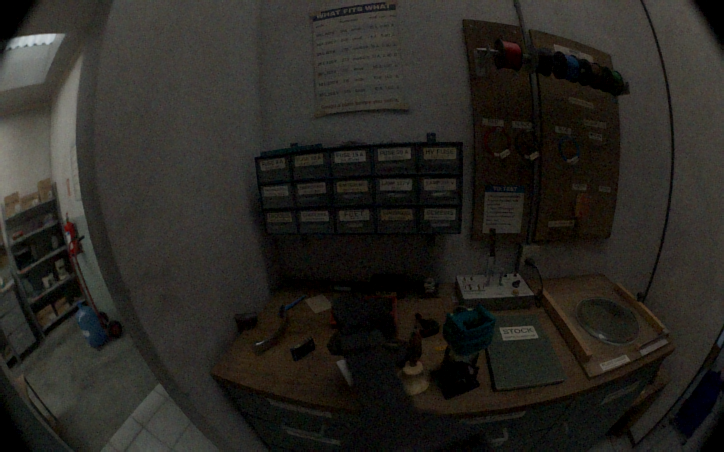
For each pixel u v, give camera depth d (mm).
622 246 714
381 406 154
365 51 691
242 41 629
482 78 642
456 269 889
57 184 1423
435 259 891
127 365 1269
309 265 988
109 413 753
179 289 483
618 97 531
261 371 531
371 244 914
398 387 174
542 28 534
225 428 531
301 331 690
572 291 689
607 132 582
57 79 826
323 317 755
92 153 247
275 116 817
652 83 423
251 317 691
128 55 255
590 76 454
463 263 877
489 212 778
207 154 577
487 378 464
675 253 522
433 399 438
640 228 664
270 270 928
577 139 629
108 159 283
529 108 640
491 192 756
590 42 487
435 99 716
